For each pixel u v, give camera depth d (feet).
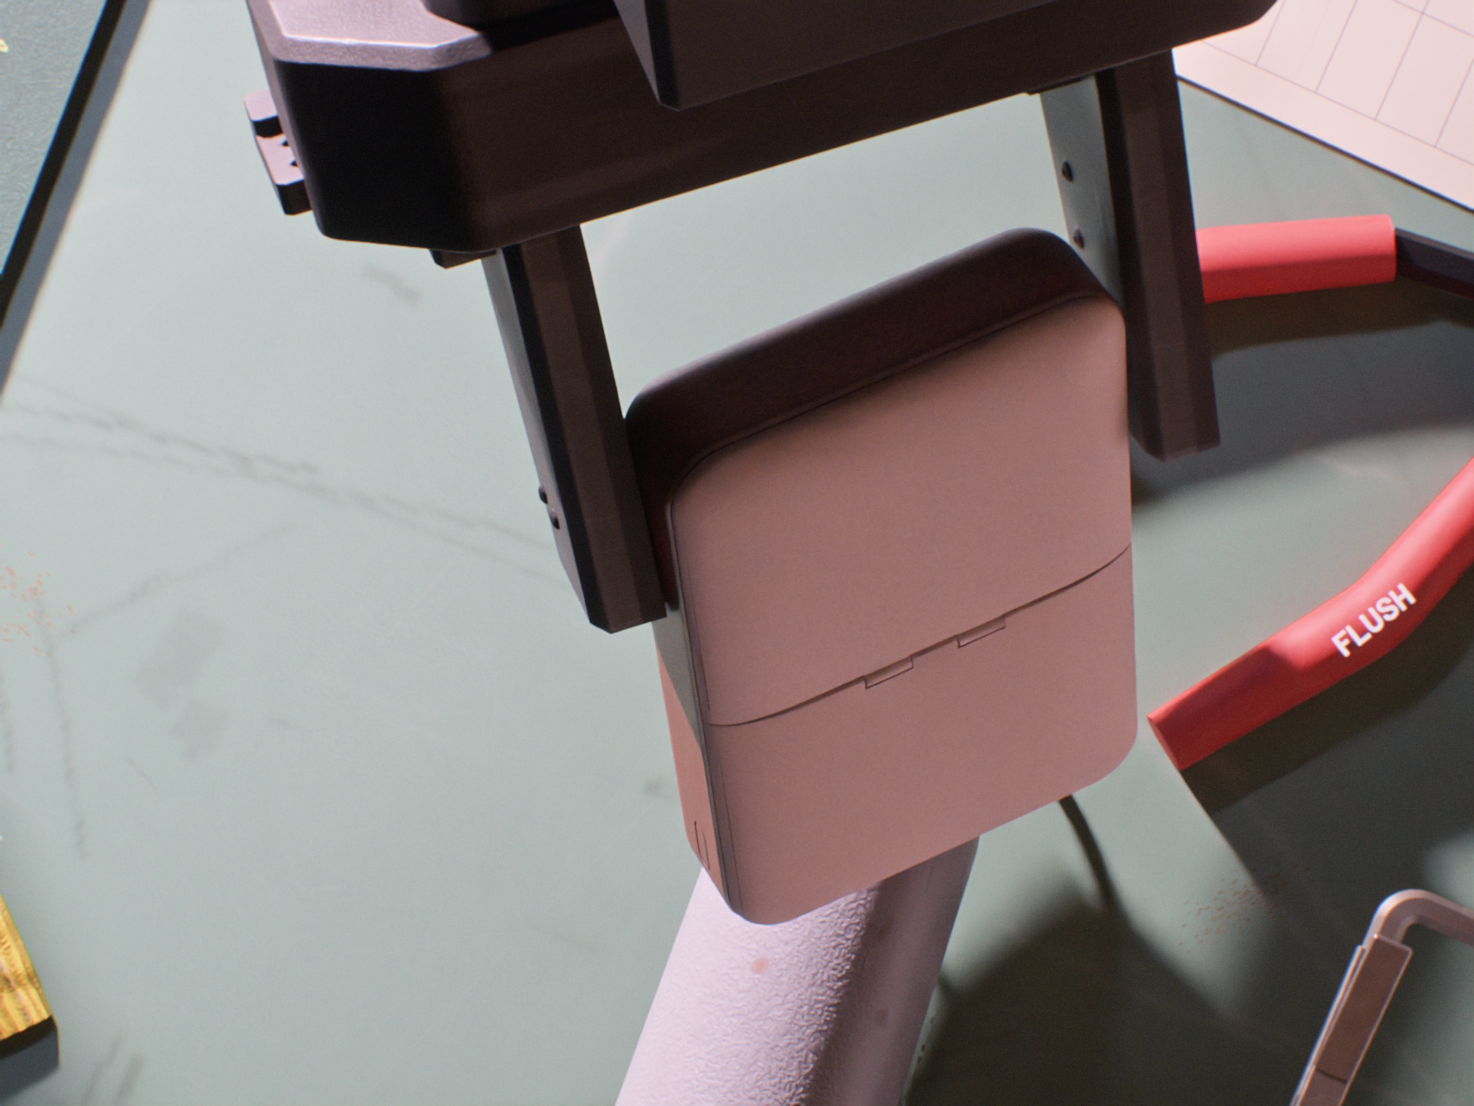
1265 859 2.326
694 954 2.191
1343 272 2.321
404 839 2.328
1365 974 2.066
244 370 2.350
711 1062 2.163
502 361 2.350
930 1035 2.319
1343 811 2.329
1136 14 1.538
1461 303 2.352
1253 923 2.324
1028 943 2.323
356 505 2.344
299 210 1.564
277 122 1.598
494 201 1.510
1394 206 2.357
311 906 2.325
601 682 2.335
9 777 2.331
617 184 1.519
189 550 2.342
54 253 2.356
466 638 2.337
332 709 2.334
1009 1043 2.318
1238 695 2.297
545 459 1.648
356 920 2.325
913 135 2.360
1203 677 2.335
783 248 2.355
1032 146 2.360
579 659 2.336
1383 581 2.304
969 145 2.360
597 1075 2.317
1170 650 2.336
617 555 1.650
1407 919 2.096
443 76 1.483
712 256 2.355
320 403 2.348
